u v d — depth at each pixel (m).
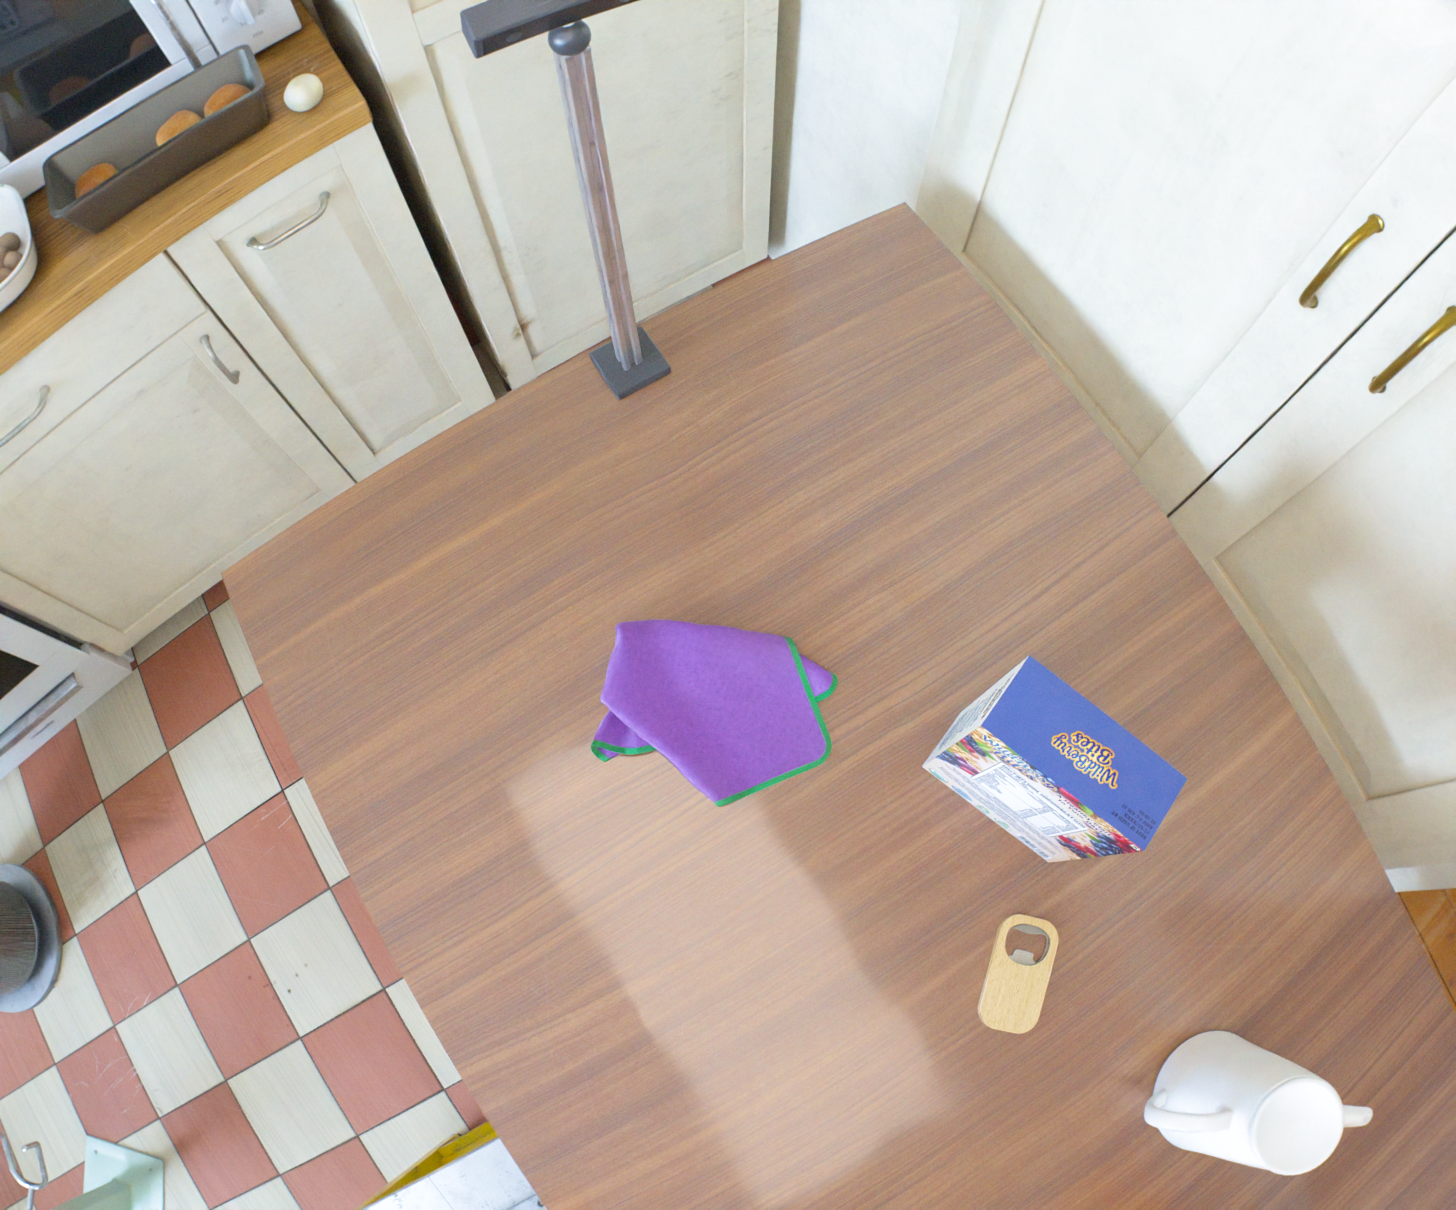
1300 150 0.538
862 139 1.252
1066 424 0.860
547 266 1.371
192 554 1.405
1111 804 0.568
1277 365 0.704
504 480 0.838
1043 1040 0.714
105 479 1.111
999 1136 0.693
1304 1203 0.664
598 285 1.492
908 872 0.751
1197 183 0.659
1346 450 0.680
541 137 1.111
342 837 0.752
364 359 1.294
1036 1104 0.700
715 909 0.743
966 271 0.906
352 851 0.749
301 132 0.842
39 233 0.820
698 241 1.536
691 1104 0.701
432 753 0.773
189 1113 1.363
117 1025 1.398
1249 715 0.787
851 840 0.758
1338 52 0.456
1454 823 0.749
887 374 0.871
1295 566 0.829
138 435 1.093
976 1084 0.705
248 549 1.504
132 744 1.542
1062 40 0.677
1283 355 0.690
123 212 0.810
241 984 1.434
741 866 0.752
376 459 1.533
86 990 1.412
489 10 0.423
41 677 1.313
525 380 1.613
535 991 0.723
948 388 0.868
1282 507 0.809
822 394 0.864
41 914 1.425
